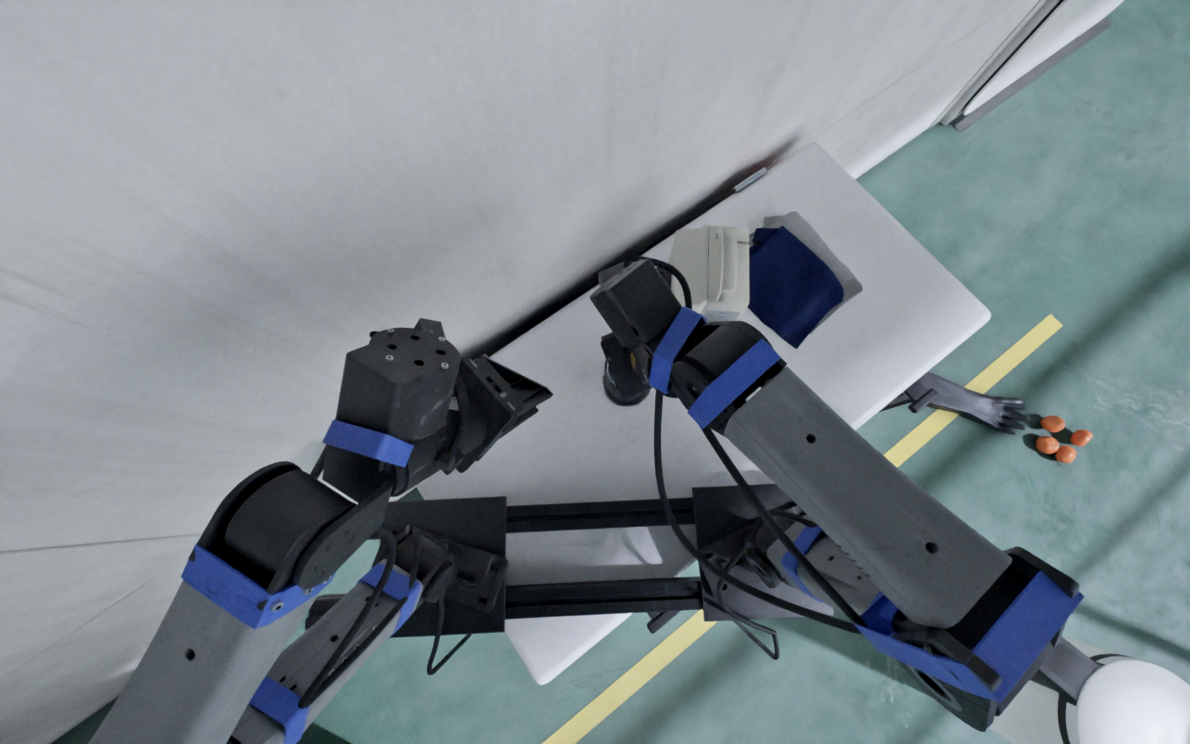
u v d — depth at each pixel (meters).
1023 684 0.289
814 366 0.809
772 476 0.327
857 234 0.879
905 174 1.628
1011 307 1.494
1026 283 1.517
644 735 1.178
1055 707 0.863
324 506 0.274
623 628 1.243
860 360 0.812
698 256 0.677
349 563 1.285
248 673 0.270
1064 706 0.849
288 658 0.413
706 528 0.693
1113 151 1.656
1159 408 1.407
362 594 0.486
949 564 0.268
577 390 0.797
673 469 0.762
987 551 0.267
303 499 0.272
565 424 0.781
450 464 0.362
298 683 0.398
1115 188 1.614
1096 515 1.324
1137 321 1.482
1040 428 1.390
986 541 0.270
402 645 1.231
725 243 0.631
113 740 0.260
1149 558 1.293
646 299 0.383
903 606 0.287
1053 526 1.315
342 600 0.476
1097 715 0.818
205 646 0.260
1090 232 1.568
